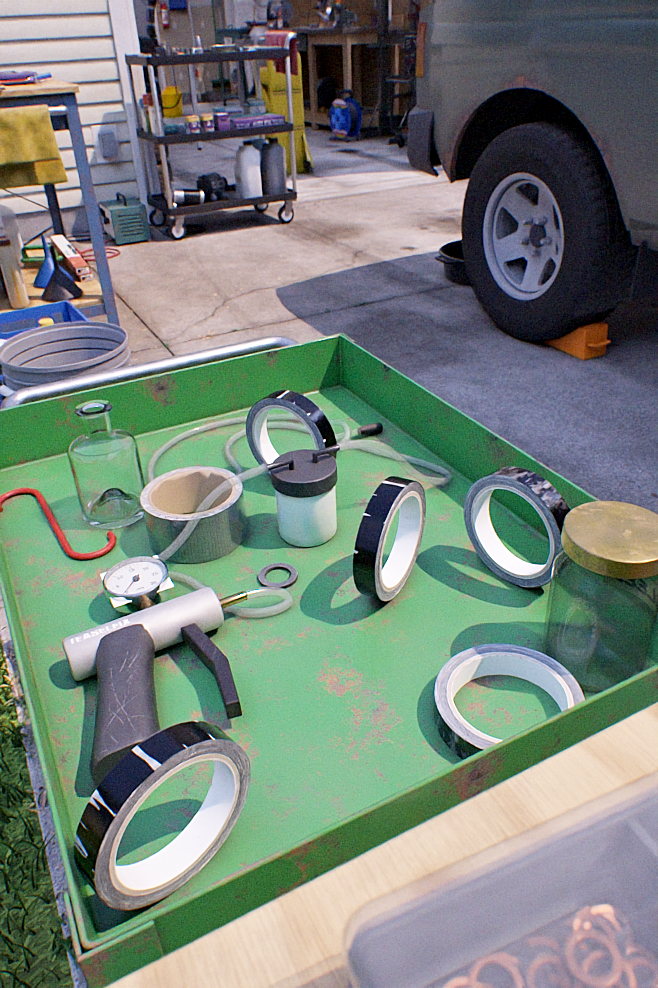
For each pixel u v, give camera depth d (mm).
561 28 2116
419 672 569
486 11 2360
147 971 216
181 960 218
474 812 255
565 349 2591
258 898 382
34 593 665
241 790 444
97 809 378
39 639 614
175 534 675
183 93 10808
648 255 2149
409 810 410
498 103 2576
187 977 214
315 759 505
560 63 2152
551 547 600
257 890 378
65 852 379
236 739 522
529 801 258
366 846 407
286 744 517
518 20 2259
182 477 738
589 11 2023
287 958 218
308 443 880
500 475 614
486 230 2699
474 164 2838
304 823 466
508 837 247
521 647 559
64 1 3811
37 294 2664
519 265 2743
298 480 667
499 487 620
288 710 542
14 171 2259
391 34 6698
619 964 199
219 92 11022
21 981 910
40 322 2240
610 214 2253
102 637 564
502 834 248
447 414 798
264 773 498
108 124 4162
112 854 380
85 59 3976
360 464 834
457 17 2489
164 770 386
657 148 1954
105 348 1958
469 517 662
